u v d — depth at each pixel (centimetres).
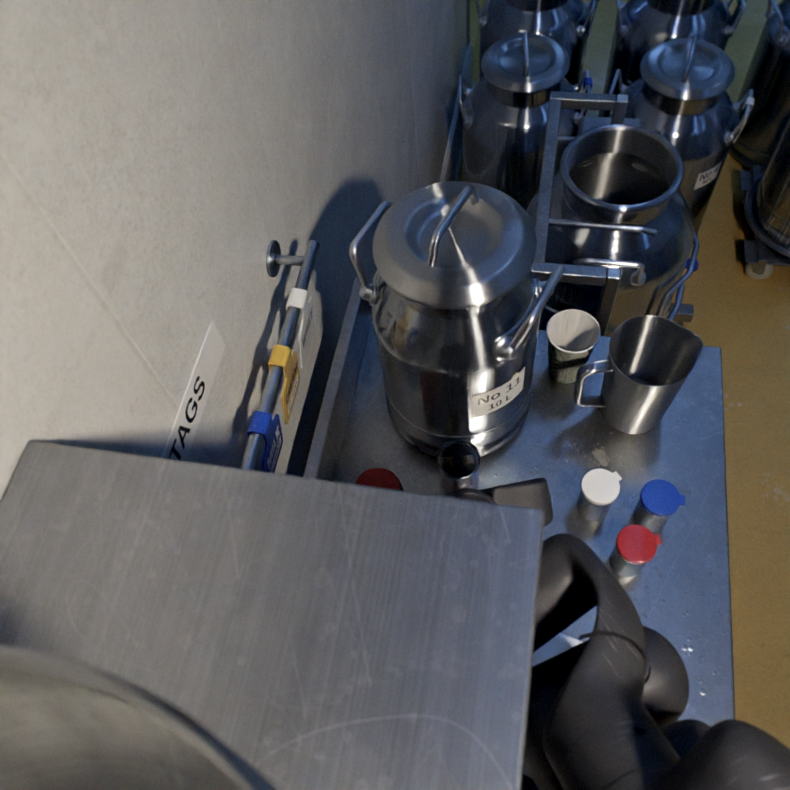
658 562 103.8
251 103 84.3
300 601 44.6
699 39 221.2
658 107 200.3
